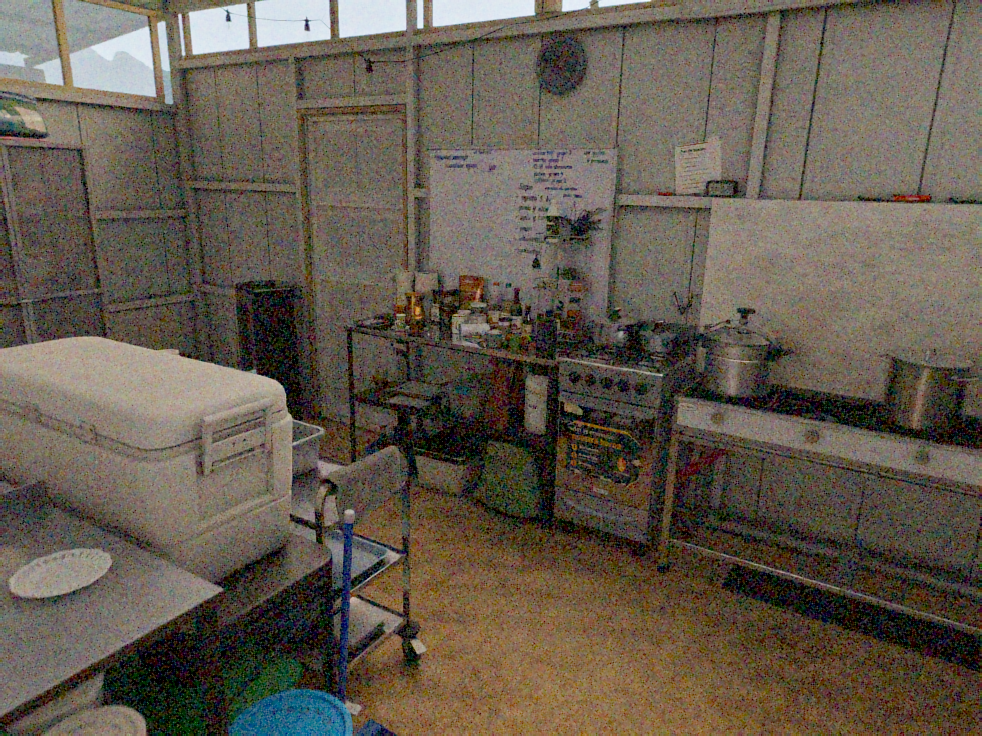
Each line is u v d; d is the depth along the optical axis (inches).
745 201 122.56
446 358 169.35
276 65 178.24
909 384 99.84
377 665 98.25
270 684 75.76
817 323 120.61
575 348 129.84
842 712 91.66
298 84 174.43
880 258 113.45
